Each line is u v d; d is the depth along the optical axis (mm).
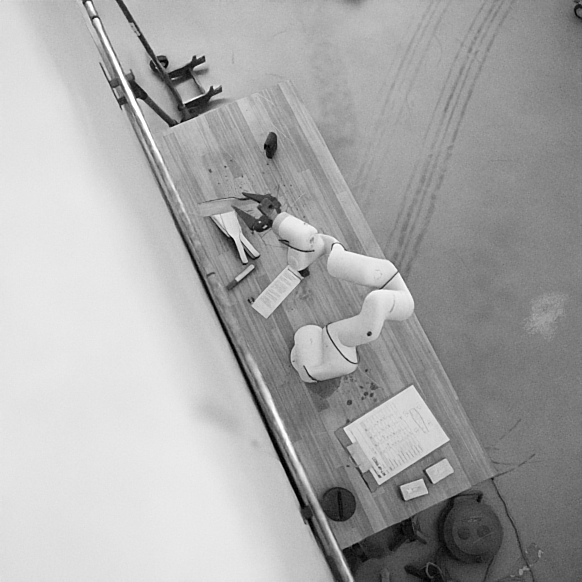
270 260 2547
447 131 3653
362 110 3691
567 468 3212
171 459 330
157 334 346
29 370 342
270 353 2459
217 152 2659
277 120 2690
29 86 382
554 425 3262
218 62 3776
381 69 3752
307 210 2594
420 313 3407
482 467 2351
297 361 2384
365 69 3753
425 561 3118
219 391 508
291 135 2673
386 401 2406
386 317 1981
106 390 339
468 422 2390
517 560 3114
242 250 2501
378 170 3602
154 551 320
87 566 319
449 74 3739
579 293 3422
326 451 2371
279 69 3760
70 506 325
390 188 3576
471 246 3491
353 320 2039
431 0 3857
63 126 375
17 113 378
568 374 3322
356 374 2437
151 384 339
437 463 2307
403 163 3610
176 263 834
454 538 3051
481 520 3068
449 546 3051
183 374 344
